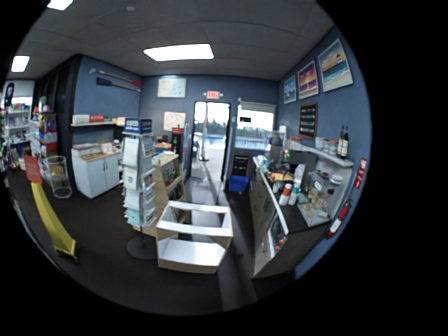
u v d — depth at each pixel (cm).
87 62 233.8
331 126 102.4
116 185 302.3
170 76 409.2
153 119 435.0
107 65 291.6
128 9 106.7
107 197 254.6
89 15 100.5
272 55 195.3
